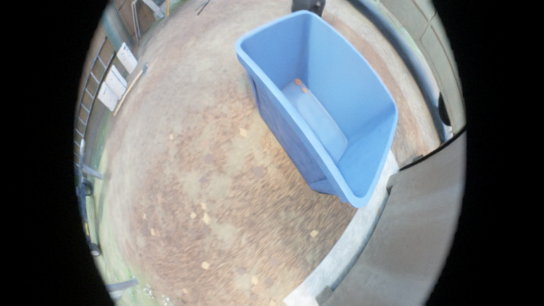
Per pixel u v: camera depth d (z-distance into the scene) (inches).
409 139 23.59
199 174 21.38
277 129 18.72
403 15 17.15
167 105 25.60
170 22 42.10
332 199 20.34
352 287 10.89
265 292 16.12
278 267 17.49
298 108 24.74
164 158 22.02
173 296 13.63
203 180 21.00
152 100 26.50
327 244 18.30
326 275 16.60
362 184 10.07
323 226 19.19
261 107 19.64
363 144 16.01
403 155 22.24
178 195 20.18
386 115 12.86
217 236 18.69
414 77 34.63
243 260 17.75
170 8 53.56
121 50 20.12
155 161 21.78
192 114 24.61
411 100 28.43
